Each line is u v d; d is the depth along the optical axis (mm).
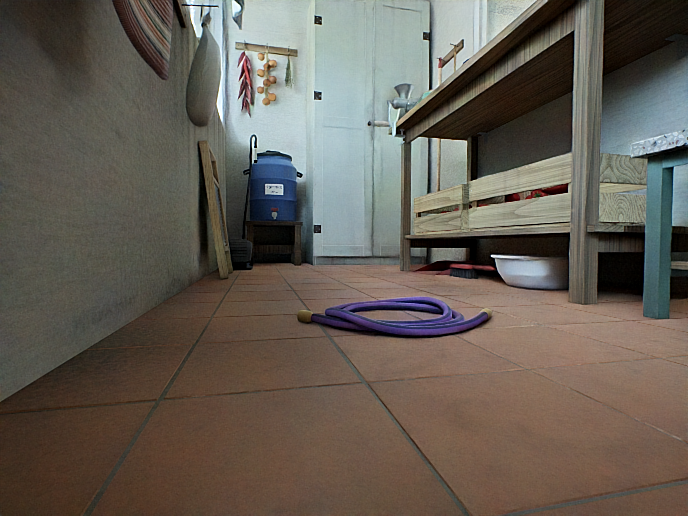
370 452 260
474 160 2123
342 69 2537
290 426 296
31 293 385
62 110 447
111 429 290
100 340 554
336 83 2530
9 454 255
